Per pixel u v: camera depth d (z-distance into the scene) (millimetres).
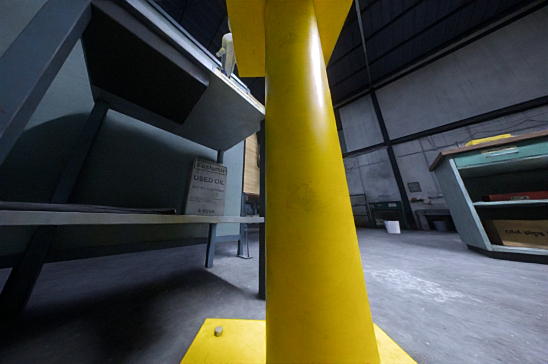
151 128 771
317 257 141
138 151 709
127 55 375
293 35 247
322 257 141
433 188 4340
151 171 733
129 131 698
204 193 568
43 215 201
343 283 135
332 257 141
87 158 543
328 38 422
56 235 491
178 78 436
